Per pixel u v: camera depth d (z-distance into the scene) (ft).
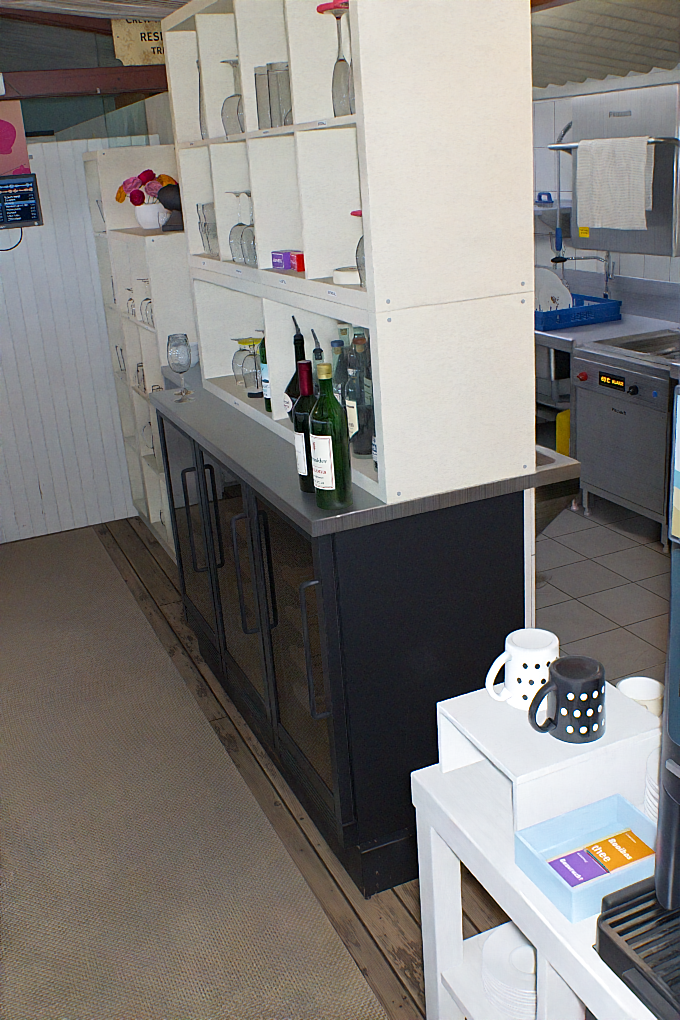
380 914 7.934
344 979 7.296
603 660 11.565
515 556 7.759
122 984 7.385
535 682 4.583
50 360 16.201
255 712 9.787
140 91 14.264
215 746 10.398
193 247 10.666
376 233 6.485
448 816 4.573
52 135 25.548
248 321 11.157
